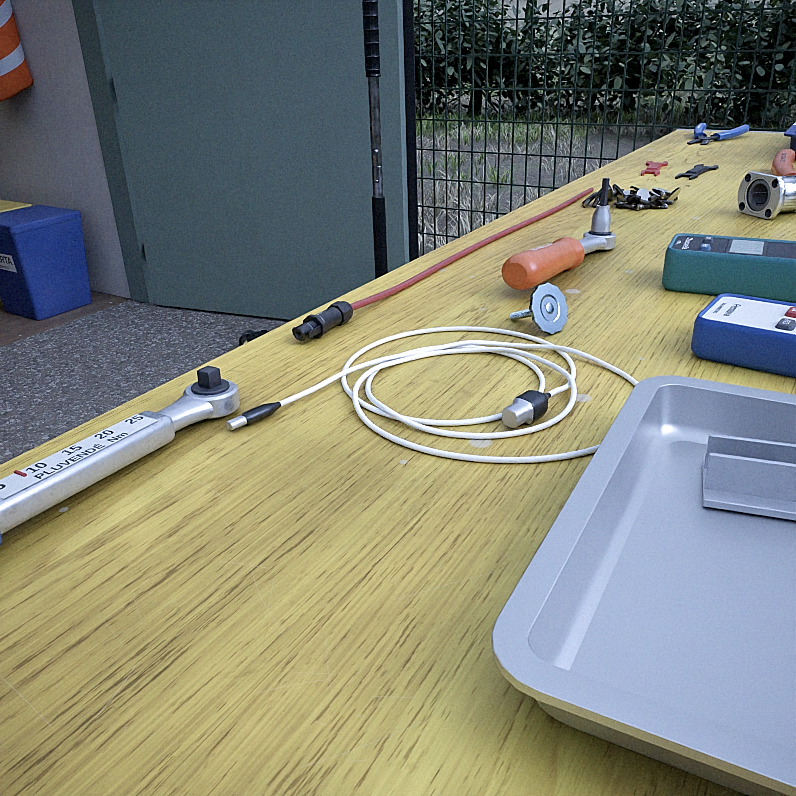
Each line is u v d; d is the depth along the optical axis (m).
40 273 3.028
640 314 0.577
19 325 3.046
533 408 0.416
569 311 0.588
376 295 0.614
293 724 0.244
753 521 0.330
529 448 0.399
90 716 0.250
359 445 0.408
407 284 0.651
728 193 0.966
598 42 8.180
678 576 0.299
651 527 0.328
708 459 0.340
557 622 0.263
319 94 2.535
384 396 0.462
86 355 2.737
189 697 0.256
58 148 3.173
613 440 0.344
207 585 0.308
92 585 0.310
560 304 0.549
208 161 2.805
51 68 3.002
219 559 0.323
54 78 3.016
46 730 0.246
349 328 0.570
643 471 0.364
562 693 0.215
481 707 0.248
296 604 0.296
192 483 0.379
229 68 2.616
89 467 0.363
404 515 0.348
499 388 0.467
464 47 8.542
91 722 0.248
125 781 0.228
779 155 1.053
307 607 0.294
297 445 0.410
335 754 0.234
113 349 2.781
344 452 0.402
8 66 2.967
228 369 0.508
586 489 0.308
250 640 0.279
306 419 0.438
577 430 0.415
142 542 0.336
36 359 2.718
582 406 0.441
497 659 0.229
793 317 0.485
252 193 2.793
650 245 0.753
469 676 0.260
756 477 0.335
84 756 0.236
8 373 2.611
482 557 0.318
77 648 0.278
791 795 0.188
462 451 0.399
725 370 0.480
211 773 0.229
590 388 0.462
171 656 0.273
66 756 0.236
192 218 2.941
